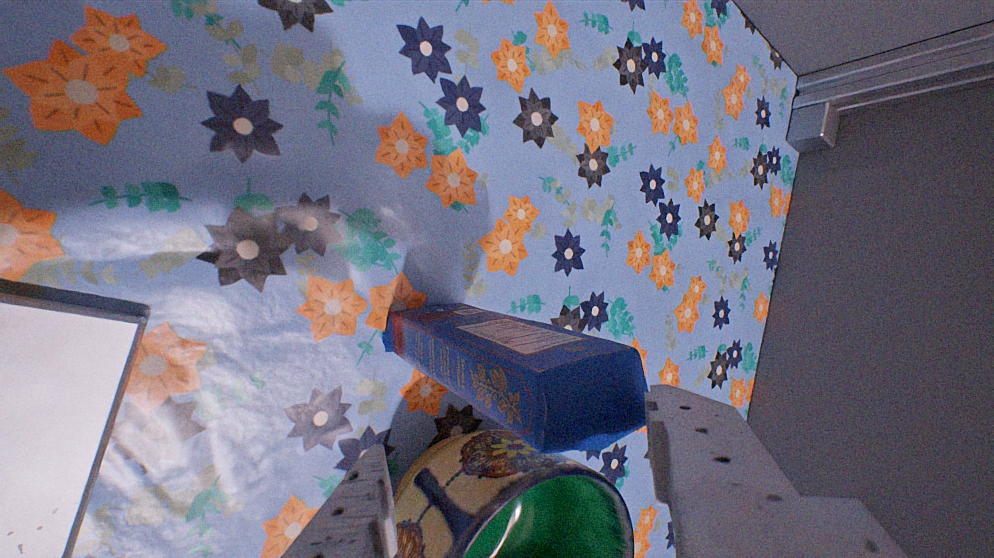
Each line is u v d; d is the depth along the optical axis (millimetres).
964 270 278
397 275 190
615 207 261
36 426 124
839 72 343
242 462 162
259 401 164
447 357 135
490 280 216
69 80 130
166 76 143
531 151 225
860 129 347
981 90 294
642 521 294
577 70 238
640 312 279
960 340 272
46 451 126
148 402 146
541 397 97
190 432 153
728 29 312
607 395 102
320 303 173
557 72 230
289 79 162
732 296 337
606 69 250
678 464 67
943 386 273
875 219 324
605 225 257
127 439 143
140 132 140
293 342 169
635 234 272
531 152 225
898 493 277
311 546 62
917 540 265
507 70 214
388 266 187
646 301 282
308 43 165
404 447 197
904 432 282
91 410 130
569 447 95
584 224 248
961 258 281
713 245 319
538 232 230
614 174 259
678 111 287
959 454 260
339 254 176
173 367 149
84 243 135
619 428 102
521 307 227
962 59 283
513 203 221
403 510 164
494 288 218
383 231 185
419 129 191
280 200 163
